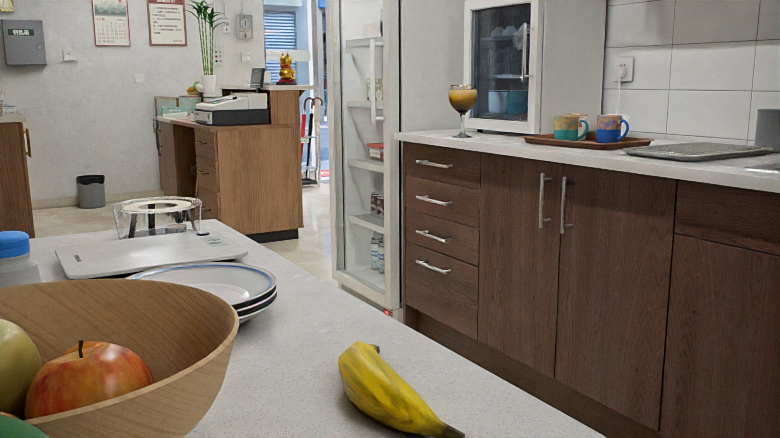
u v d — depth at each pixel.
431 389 0.553
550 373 2.264
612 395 2.044
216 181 4.541
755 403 1.657
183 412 0.389
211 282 0.764
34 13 5.874
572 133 2.255
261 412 0.517
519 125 2.582
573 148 2.178
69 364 0.405
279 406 0.526
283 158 4.745
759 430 1.655
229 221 4.627
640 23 2.490
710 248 1.717
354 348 0.548
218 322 0.493
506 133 2.767
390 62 2.854
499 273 2.437
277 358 0.616
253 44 6.850
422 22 2.898
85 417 0.337
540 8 2.441
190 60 6.575
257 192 4.692
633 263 1.926
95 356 0.411
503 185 2.369
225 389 0.556
